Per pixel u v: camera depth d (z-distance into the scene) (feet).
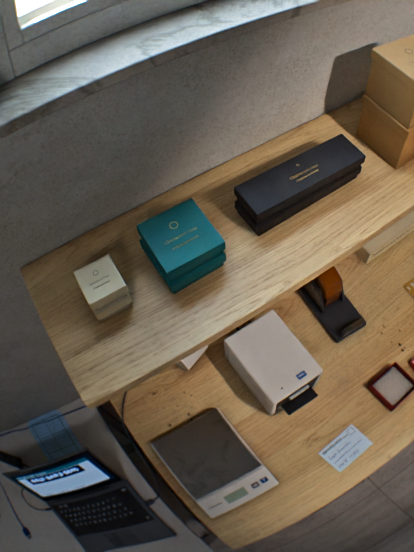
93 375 1.972
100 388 1.936
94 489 3.057
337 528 4.826
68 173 2.136
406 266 4.143
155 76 2.085
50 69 1.859
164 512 3.083
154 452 3.055
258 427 3.237
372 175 2.772
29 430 3.415
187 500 2.809
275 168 2.526
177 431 3.092
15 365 2.843
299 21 2.389
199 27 2.050
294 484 2.938
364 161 2.839
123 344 2.083
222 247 2.225
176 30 2.032
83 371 1.979
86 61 1.887
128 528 2.841
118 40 1.984
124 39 1.989
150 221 2.259
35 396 3.287
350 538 4.658
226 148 2.745
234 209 2.588
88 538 2.617
